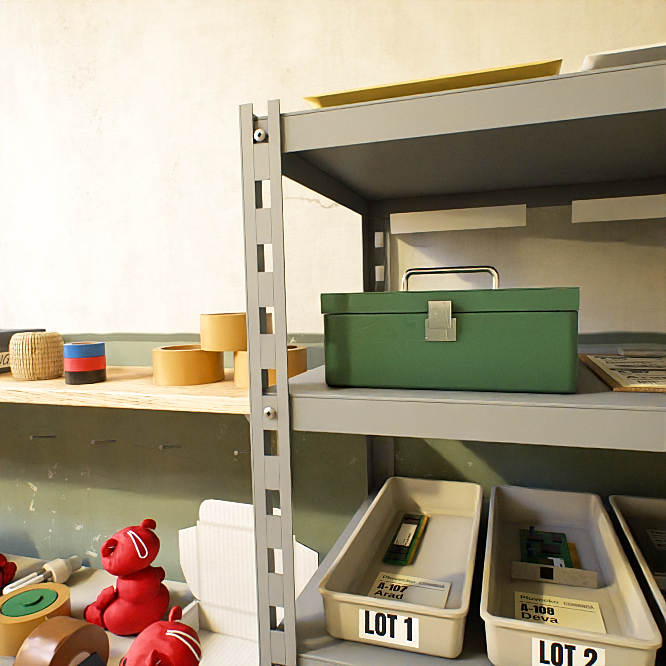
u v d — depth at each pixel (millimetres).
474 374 419
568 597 517
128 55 924
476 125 374
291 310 867
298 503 890
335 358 453
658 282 703
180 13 887
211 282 908
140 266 950
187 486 955
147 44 911
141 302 955
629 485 733
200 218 905
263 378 464
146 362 962
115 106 940
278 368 432
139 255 949
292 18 829
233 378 790
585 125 458
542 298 399
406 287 493
